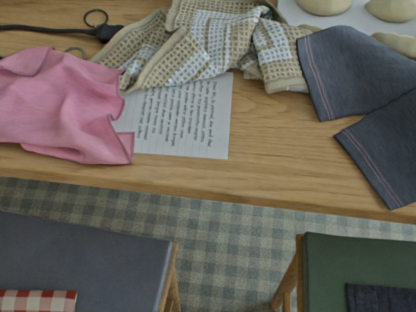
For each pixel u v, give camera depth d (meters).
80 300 0.709
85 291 0.716
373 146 0.535
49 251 0.746
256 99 0.573
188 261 1.197
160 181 0.515
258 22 0.599
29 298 0.695
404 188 0.512
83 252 0.746
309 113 0.564
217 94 0.576
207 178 0.518
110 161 0.513
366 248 0.759
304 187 0.515
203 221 1.252
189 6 0.636
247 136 0.546
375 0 0.618
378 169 0.523
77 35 0.619
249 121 0.557
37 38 0.614
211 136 0.545
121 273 0.730
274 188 0.514
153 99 0.570
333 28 0.573
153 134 0.545
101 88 0.550
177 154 0.532
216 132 0.548
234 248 1.217
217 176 0.519
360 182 0.519
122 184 0.523
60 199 1.275
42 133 0.519
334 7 0.613
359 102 0.560
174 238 1.227
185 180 0.516
